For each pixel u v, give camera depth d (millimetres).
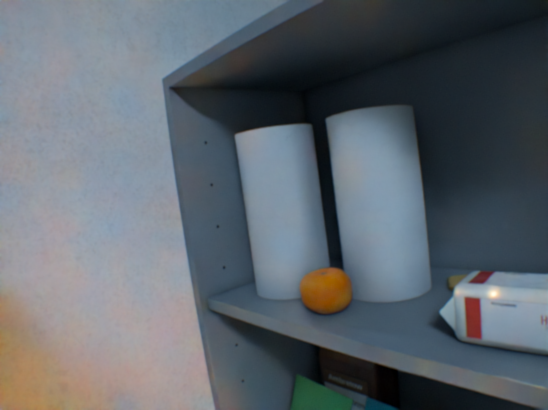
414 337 362
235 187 630
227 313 550
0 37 438
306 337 431
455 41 500
